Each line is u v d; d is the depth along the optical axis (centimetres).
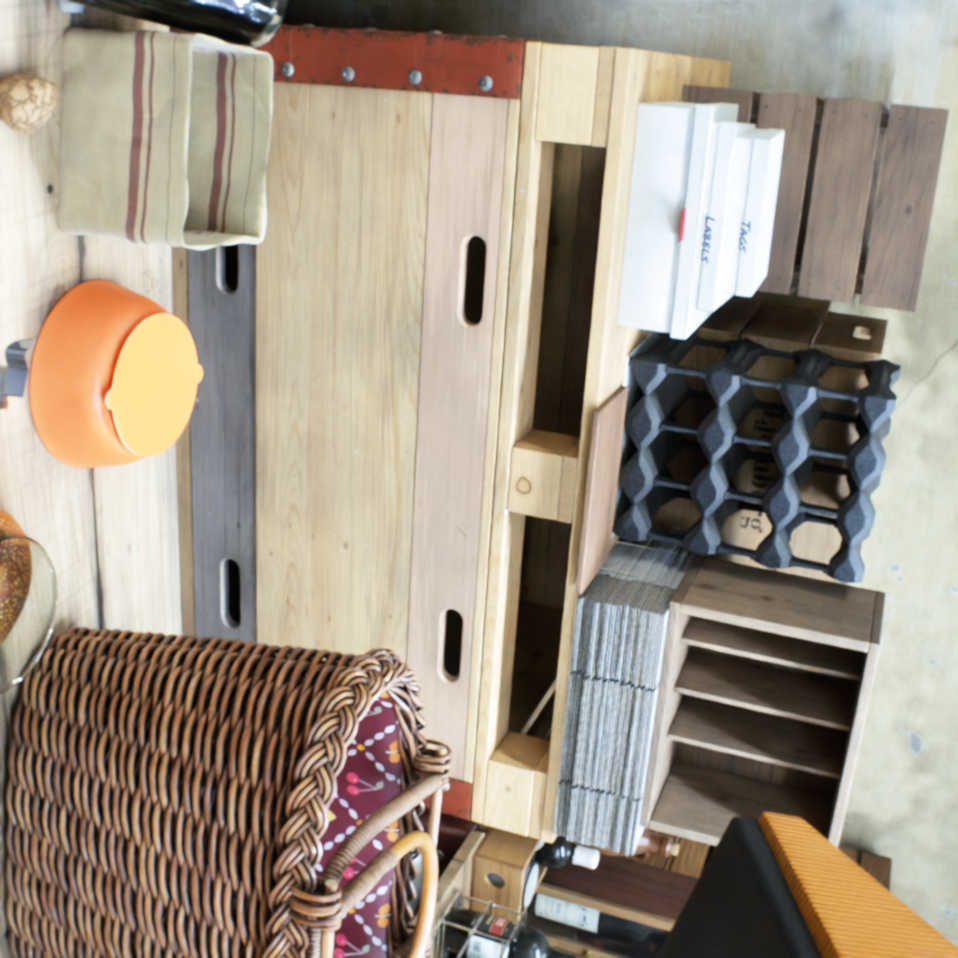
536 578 262.1
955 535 232.9
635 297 162.2
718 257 156.8
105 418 72.2
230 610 215.8
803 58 216.7
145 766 69.1
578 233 235.4
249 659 71.3
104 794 70.4
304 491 183.8
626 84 147.9
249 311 178.0
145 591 87.6
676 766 195.6
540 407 249.5
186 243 71.0
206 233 76.1
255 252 174.6
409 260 165.9
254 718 67.9
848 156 173.3
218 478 189.4
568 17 229.6
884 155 171.4
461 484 173.5
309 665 71.2
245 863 65.3
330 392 176.8
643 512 182.4
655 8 223.3
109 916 71.3
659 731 175.3
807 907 6.5
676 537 180.6
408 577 181.7
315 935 67.3
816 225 177.5
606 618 169.7
